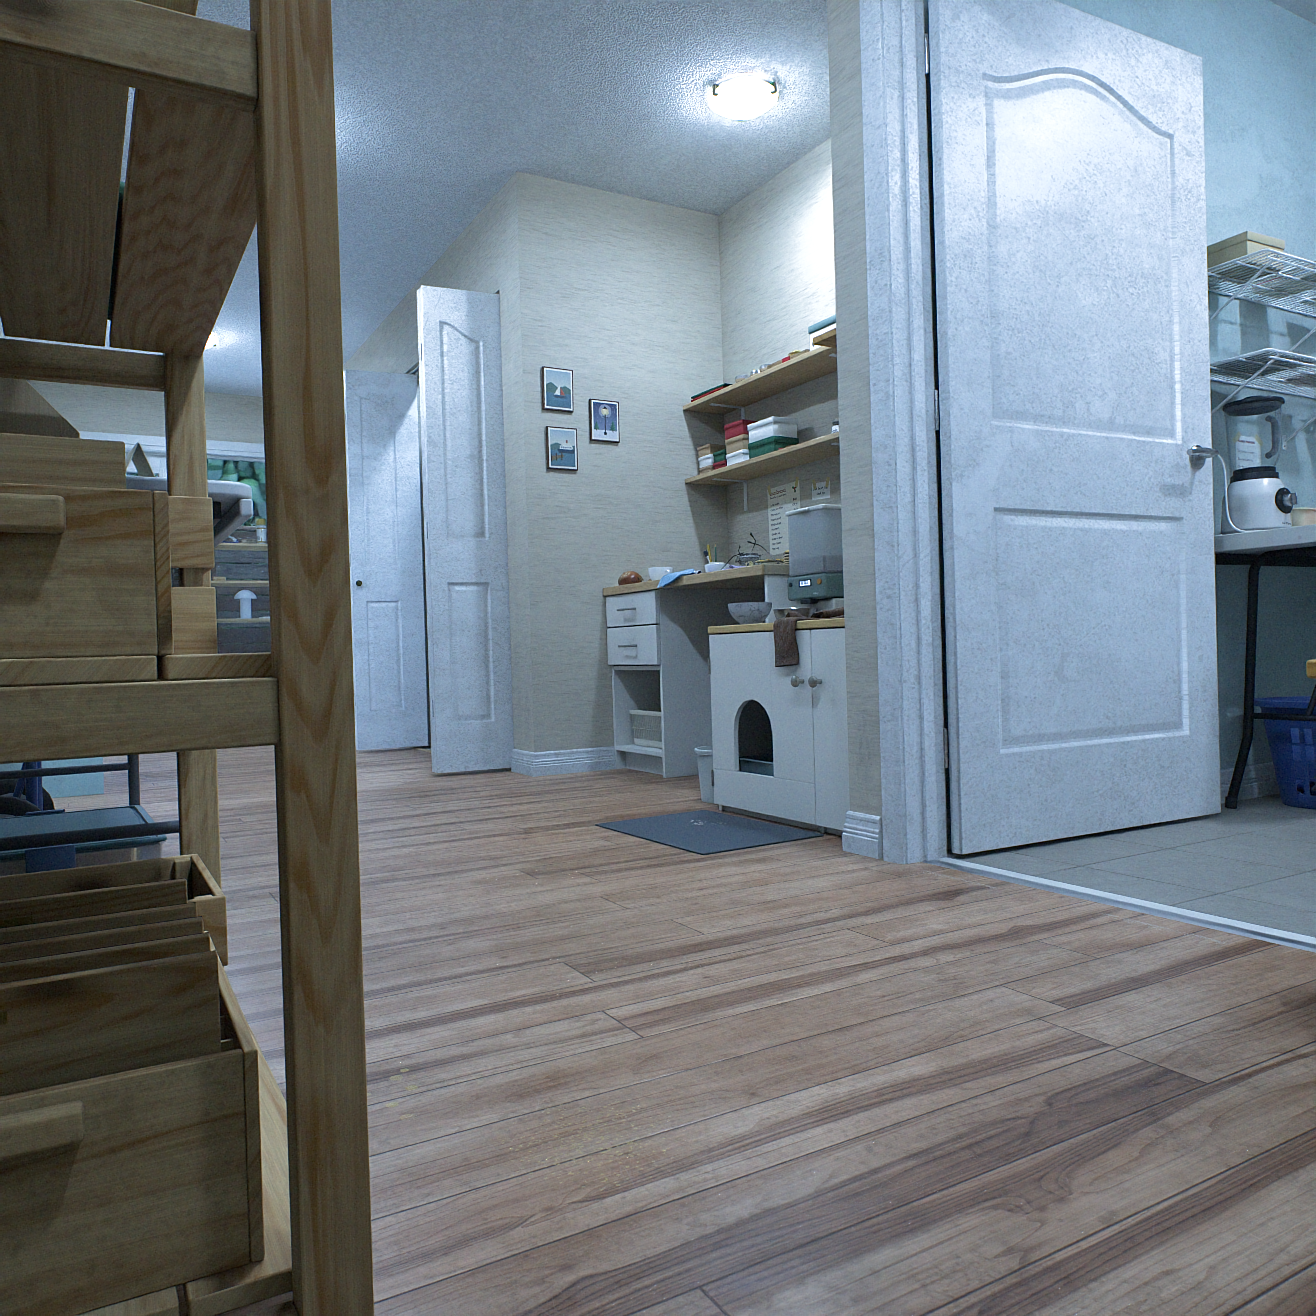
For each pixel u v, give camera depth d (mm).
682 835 2657
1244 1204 874
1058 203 2440
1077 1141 992
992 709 2326
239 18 3044
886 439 2257
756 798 2881
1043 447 2408
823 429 3953
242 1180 660
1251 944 1601
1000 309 2348
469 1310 764
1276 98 3125
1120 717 2532
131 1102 630
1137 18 2790
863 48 2276
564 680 4149
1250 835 2459
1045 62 2419
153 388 1274
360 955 647
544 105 3579
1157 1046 1215
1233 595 2995
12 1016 622
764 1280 789
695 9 3067
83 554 621
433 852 2554
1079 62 2474
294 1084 628
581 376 4196
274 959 1679
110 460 649
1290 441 3151
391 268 5034
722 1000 1419
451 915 1929
